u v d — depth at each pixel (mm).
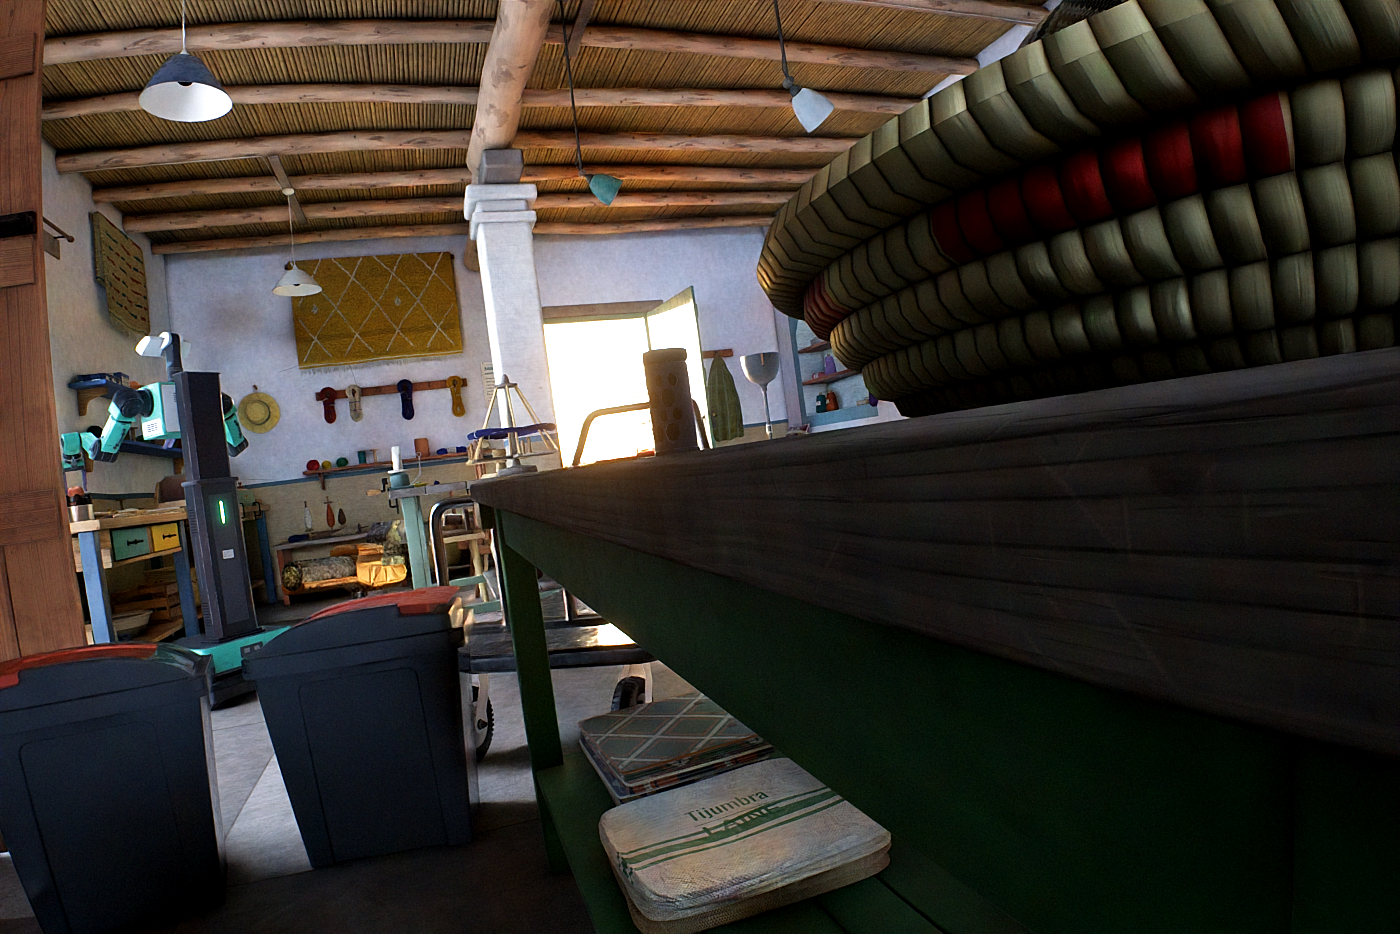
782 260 167
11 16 1544
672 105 4456
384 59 3684
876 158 125
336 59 3607
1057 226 115
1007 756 156
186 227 5044
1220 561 61
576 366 11835
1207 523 62
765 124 5193
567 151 5192
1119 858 129
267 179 4714
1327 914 85
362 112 4196
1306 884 88
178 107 2501
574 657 1858
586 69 4125
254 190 4719
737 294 7403
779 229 161
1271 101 89
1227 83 88
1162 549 67
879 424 114
